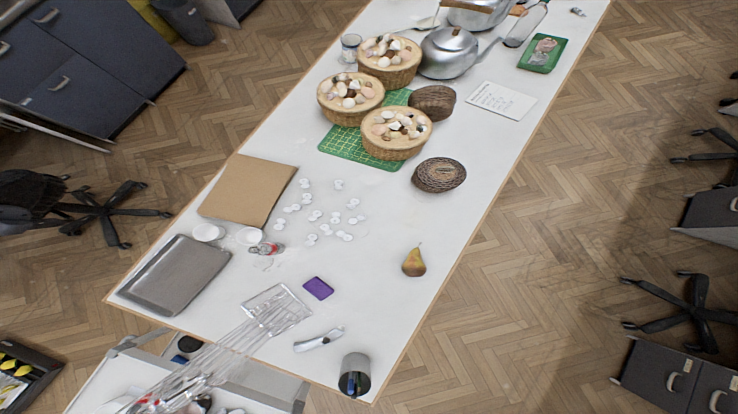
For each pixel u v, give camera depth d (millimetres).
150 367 667
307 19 2041
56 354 1448
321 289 685
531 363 1413
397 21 947
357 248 739
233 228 757
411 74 811
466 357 1423
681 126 1769
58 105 1383
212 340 681
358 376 584
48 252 1594
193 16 1754
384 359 666
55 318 1496
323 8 2068
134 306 705
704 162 1700
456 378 1398
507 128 831
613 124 1778
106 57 1435
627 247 1566
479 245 1578
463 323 1467
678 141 1741
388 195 778
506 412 1356
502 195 1657
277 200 773
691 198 1627
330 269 724
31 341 1466
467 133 828
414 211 764
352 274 720
